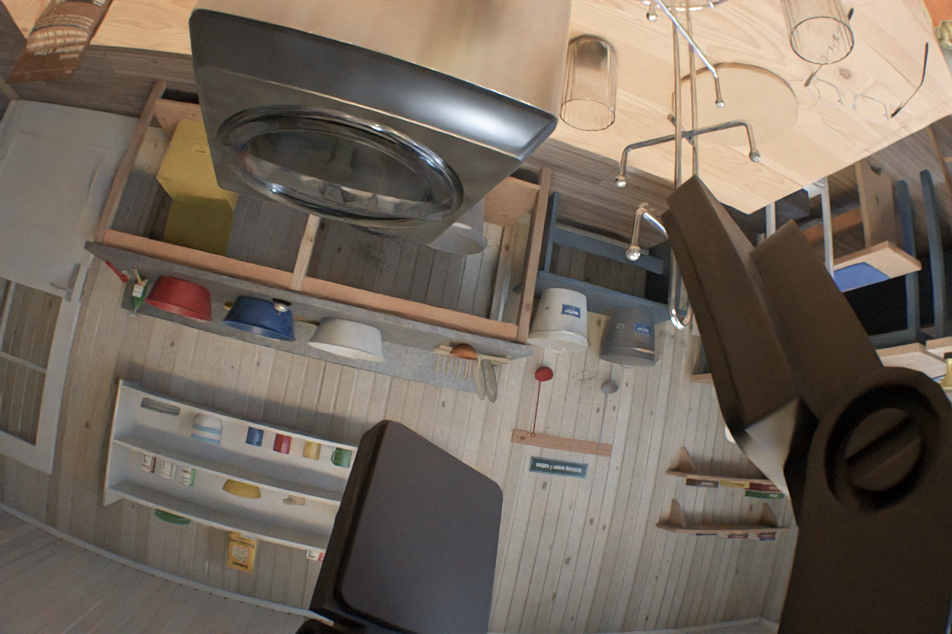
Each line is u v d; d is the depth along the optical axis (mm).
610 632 2692
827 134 599
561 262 3002
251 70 303
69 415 2230
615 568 2768
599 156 2229
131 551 2184
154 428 2336
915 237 2010
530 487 2742
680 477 2957
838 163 652
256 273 2061
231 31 289
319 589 73
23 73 450
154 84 2120
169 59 1910
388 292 2749
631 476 2892
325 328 2221
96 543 2135
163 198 2510
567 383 2894
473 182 411
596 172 2373
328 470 2516
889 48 402
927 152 1405
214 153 428
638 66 601
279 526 2393
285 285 2081
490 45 345
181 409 2389
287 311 2226
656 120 704
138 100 2280
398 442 96
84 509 2159
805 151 657
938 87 411
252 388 2513
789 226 53
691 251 53
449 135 347
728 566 2942
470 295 2846
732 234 54
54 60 452
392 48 320
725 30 492
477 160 374
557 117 357
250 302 2136
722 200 877
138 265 1980
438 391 2728
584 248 2813
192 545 2282
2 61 1823
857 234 2208
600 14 528
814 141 626
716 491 3007
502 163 372
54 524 2081
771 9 435
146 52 1853
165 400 2154
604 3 509
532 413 2821
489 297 2876
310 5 305
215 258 2029
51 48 456
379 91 325
